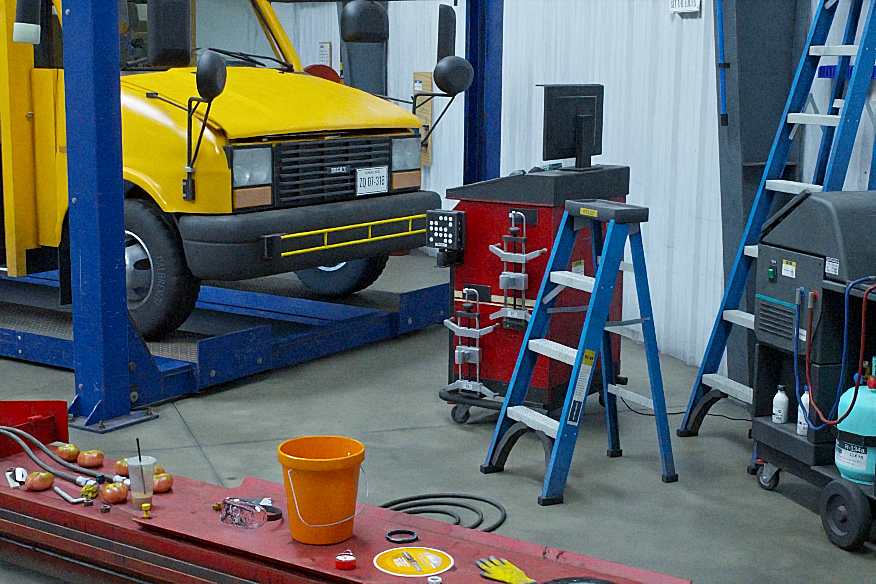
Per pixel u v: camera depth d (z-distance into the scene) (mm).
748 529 4961
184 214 6925
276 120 7109
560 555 3877
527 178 5950
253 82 7622
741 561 4639
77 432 6150
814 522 5046
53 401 5035
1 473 4677
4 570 4480
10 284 10169
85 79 6011
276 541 4005
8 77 7255
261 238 6864
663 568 4566
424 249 12150
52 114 7318
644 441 6110
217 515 4228
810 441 5035
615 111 8474
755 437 5387
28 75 7363
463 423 6381
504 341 6149
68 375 7258
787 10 6521
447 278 10695
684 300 7755
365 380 7223
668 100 7830
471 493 5341
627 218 5234
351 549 3946
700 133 7465
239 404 6686
